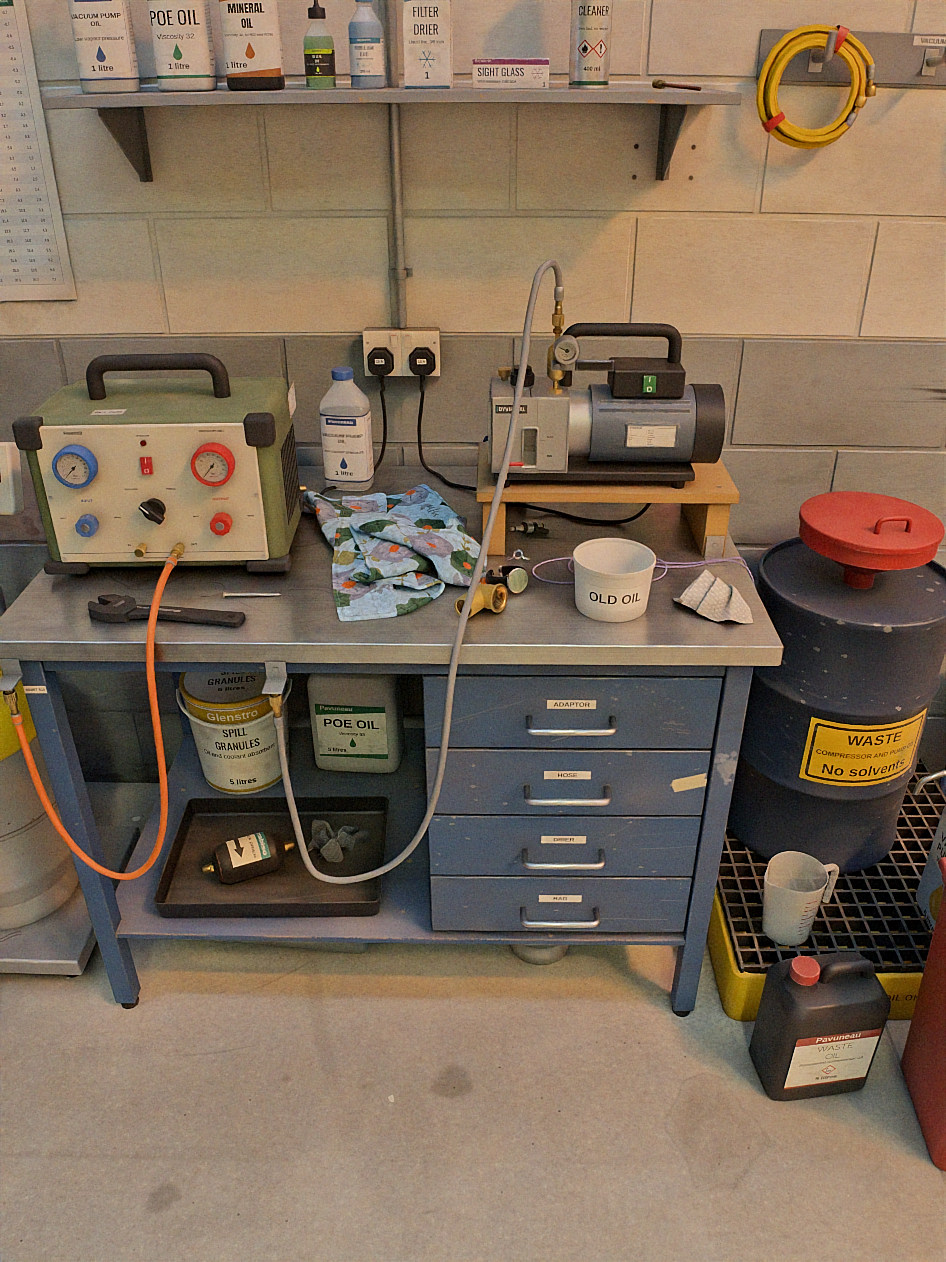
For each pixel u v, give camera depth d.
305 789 2.134
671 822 1.631
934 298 1.853
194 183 1.769
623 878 1.698
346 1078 1.763
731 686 1.485
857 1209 1.548
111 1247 1.495
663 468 1.608
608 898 1.721
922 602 1.804
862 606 1.791
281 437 1.550
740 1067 1.780
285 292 1.867
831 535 1.739
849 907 1.938
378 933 1.783
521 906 1.734
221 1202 1.562
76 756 1.611
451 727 1.537
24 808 1.841
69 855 1.990
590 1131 1.673
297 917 1.816
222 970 1.973
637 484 1.627
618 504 1.857
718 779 1.576
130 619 1.478
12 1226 1.519
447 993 1.927
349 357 1.929
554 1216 1.545
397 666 1.480
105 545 1.555
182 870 1.912
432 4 1.507
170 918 1.811
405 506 1.808
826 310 1.870
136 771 2.463
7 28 1.634
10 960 1.897
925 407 1.963
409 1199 1.570
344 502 1.829
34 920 1.978
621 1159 1.628
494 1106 1.715
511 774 1.583
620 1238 1.514
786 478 2.045
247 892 1.863
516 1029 1.855
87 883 1.713
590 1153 1.638
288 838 1.993
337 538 1.667
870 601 1.807
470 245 1.820
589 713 1.520
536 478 1.601
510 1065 1.787
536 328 1.897
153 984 1.941
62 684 2.334
